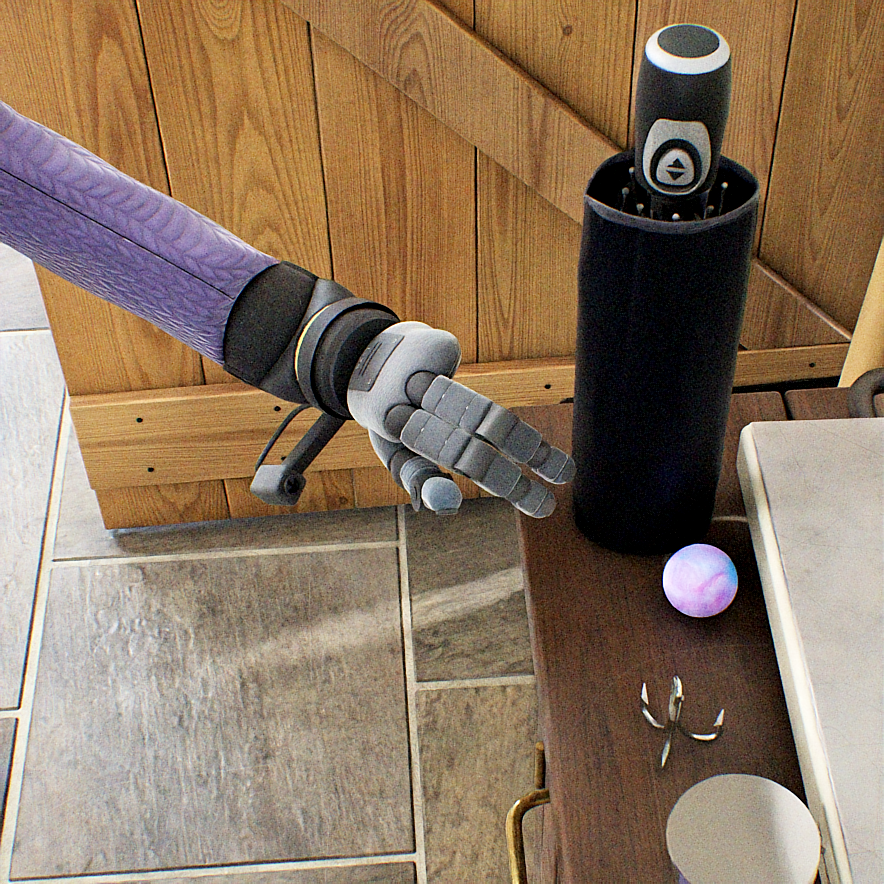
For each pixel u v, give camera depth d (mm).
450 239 1643
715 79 624
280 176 1563
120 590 1854
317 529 1916
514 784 1668
